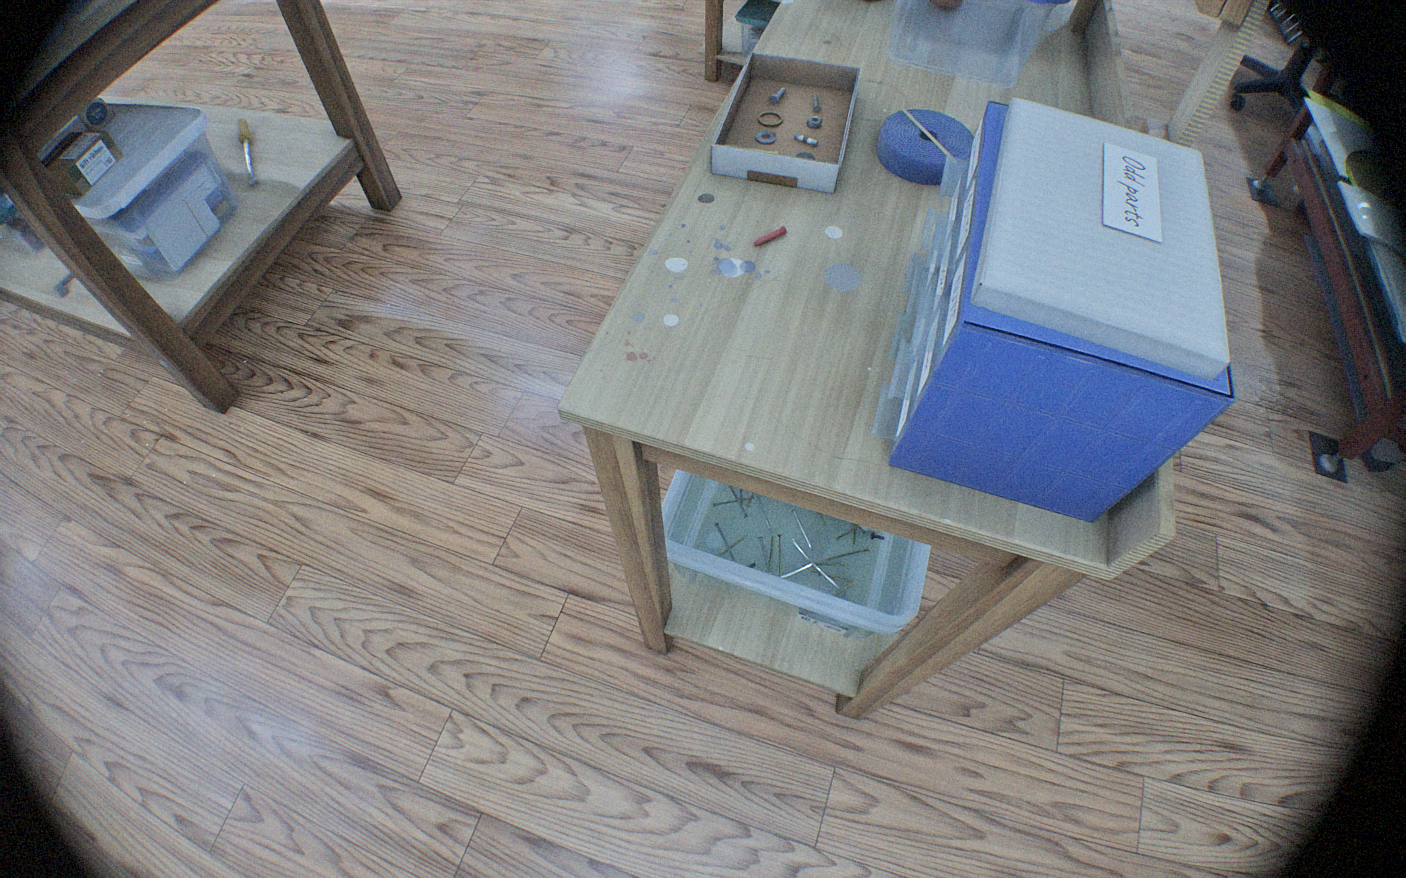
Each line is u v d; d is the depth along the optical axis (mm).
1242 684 1090
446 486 1343
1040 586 480
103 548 1269
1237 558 1222
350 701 1116
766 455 457
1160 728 1060
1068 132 387
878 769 1050
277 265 1709
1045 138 383
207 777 1038
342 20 2487
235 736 1078
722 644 1001
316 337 1566
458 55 2273
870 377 492
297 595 1220
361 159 1652
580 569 1244
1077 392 332
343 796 1031
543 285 1642
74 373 1529
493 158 1927
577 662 1153
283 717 1098
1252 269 1662
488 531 1289
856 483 445
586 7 2446
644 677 1138
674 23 2357
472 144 1969
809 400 482
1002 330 321
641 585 838
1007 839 983
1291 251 1707
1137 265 324
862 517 510
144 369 1528
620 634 1178
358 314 1603
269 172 1538
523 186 1852
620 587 1225
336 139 1600
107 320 1289
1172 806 990
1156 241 334
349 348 1545
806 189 609
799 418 473
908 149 602
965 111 679
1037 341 317
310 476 1360
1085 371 319
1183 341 297
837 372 495
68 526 1296
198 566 1250
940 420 391
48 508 1319
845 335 514
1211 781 1005
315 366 1518
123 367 1534
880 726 1087
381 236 1755
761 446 461
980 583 550
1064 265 324
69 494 1339
